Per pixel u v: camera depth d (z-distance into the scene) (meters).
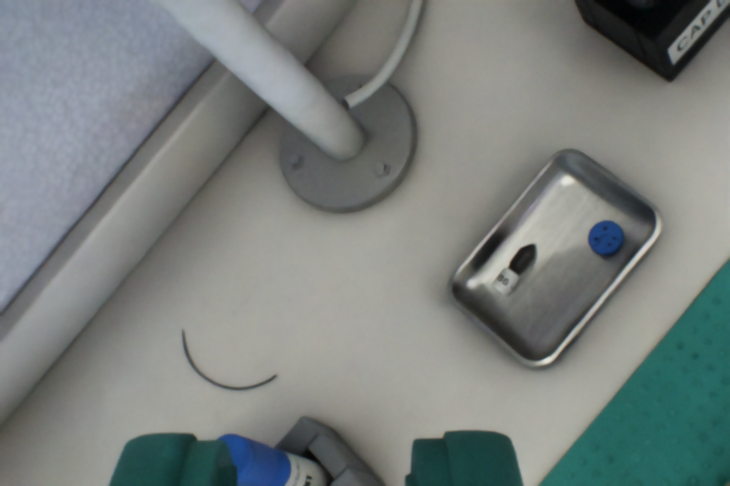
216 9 0.511
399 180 0.648
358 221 0.653
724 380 0.552
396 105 0.656
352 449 0.612
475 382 0.601
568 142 0.621
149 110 0.652
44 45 0.574
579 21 0.639
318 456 0.579
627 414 0.565
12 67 0.568
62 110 0.607
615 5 0.580
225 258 0.677
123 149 0.656
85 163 0.642
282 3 0.653
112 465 0.665
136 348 0.682
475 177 0.634
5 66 0.565
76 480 0.671
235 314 0.664
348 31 0.692
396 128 0.652
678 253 0.582
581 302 0.589
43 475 0.680
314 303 0.648
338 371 0.631
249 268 0.670
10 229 0.632
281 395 0.639
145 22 0.611
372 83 0.648
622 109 0.615
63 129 0.616
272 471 0.525
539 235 0.608
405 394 0.613
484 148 0.638
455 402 0.602
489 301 0.608
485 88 0.648
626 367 0.575
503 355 0.600
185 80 0.658
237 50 0.537
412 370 0.615
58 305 0.669
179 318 0.677
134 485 0.114
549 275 0.600
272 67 0.560
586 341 0.586
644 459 0.556
